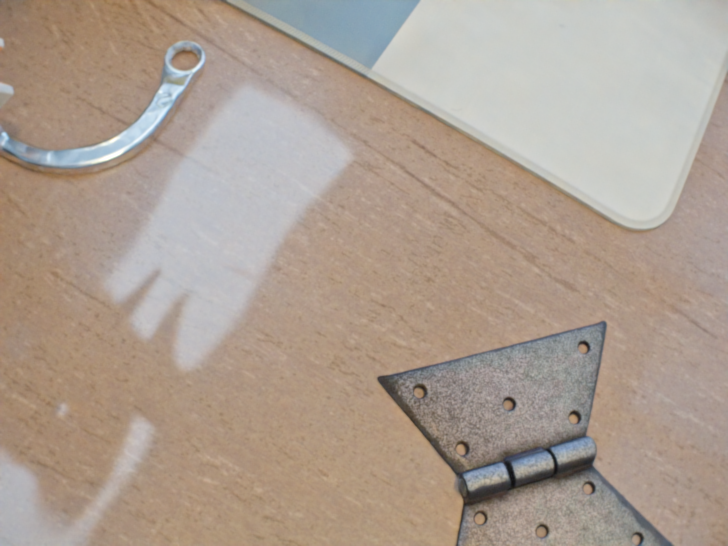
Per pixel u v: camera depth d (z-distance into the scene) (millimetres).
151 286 360
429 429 354
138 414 341
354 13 419
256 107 397
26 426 332
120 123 384
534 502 348
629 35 441
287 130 395
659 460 365
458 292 379
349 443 349
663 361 381
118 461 333
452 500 347
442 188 395
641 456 364
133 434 338
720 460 368
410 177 395
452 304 376
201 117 391
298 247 376
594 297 387
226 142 388
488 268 385
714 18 456
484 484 340
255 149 389
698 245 405
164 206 373
